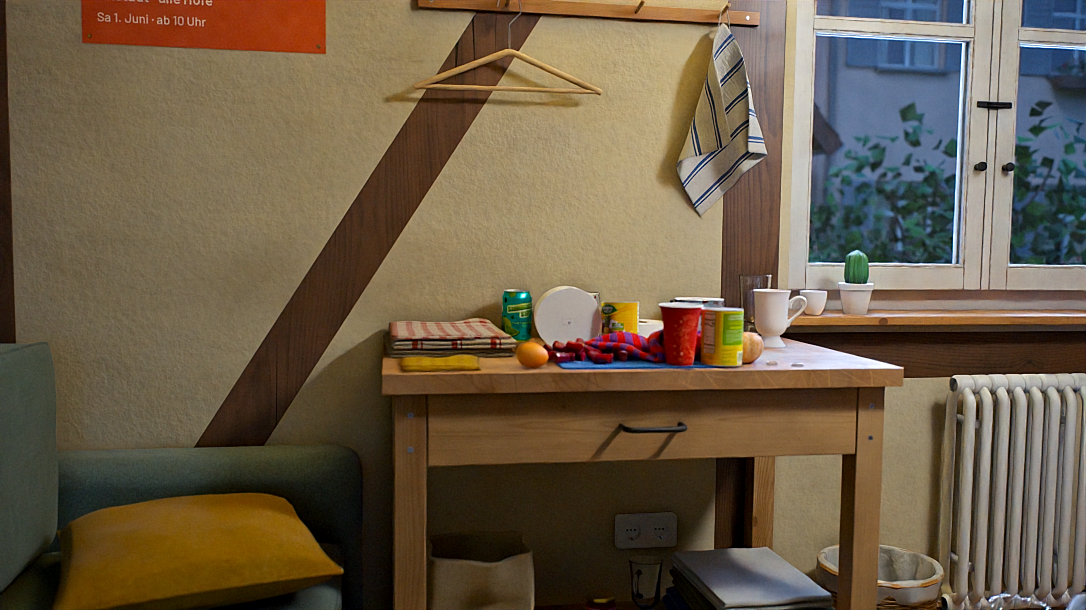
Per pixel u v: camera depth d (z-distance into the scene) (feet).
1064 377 7.456
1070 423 7.386
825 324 7.196
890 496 7.619
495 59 6.649
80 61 6.324
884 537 7.637
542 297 6.223
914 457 7.630
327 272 6.707
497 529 7.069
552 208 6.958
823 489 7.511
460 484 6.994
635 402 5.351
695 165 7.103
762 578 6.254
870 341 7.480
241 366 6.656
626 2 6.939
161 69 6.416
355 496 6.247
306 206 6.651
